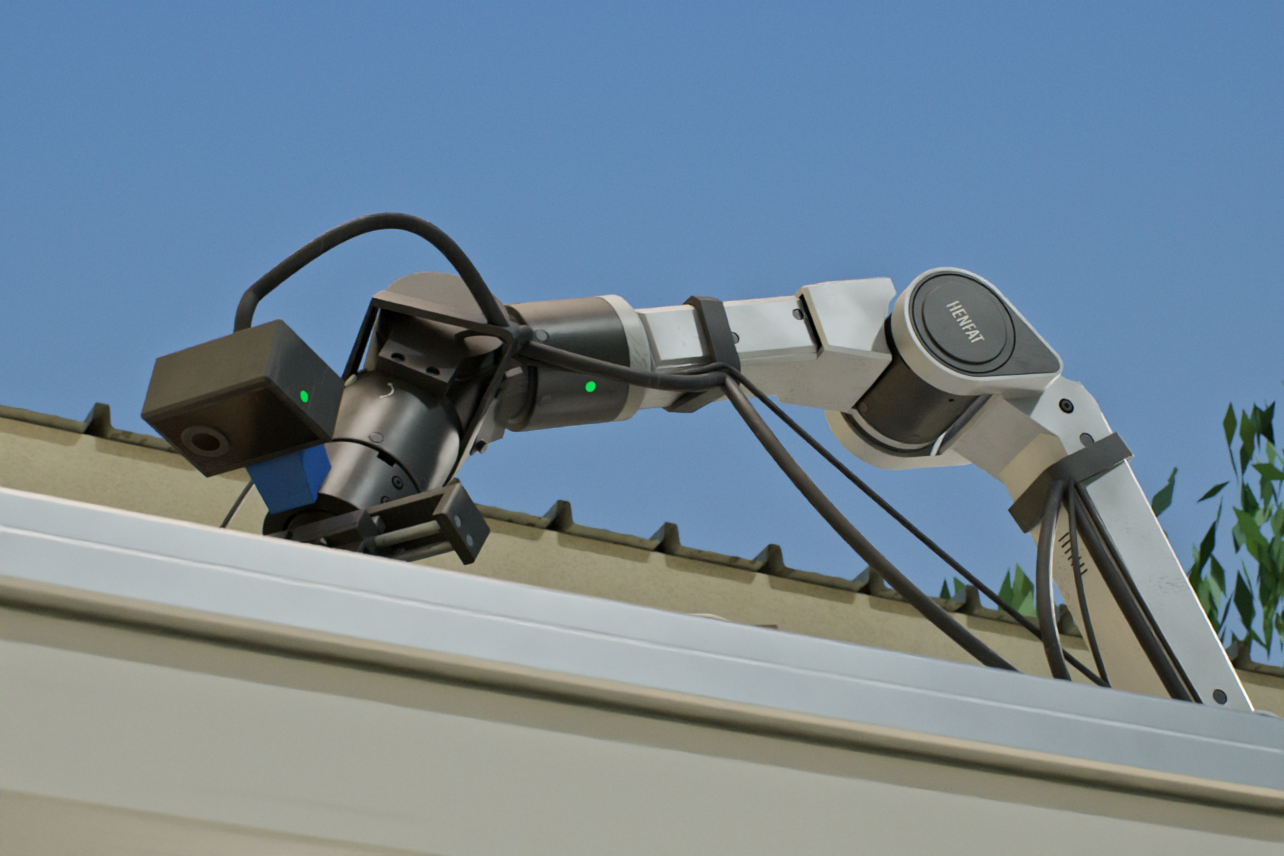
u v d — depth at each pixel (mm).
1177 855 794
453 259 1286
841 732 759
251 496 4884
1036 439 1440
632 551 5186
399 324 1311
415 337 1307
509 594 735
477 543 1208
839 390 1439
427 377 1291
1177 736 800
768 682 751
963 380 1404
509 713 726
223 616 693
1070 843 781
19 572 675
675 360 1376
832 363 1416
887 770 767
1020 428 1440
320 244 1264
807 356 1409
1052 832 780
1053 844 778
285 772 692
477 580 733
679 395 1402
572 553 5126
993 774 781
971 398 1429
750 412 1344
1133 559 1414
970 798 774
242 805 683
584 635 734
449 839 703
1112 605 1417
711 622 757
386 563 724
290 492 1233
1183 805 803
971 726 772
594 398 1359
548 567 5090
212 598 694
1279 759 812
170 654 694
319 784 695
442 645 715
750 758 750
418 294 1329
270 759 692
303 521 1245
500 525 5084
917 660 780
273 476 1233
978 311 1424
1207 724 812
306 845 688
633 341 1363
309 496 1230
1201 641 1406
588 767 728
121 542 695
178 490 4825
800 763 756
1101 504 1423
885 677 772
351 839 692
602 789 727
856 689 762
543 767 723
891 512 1345
